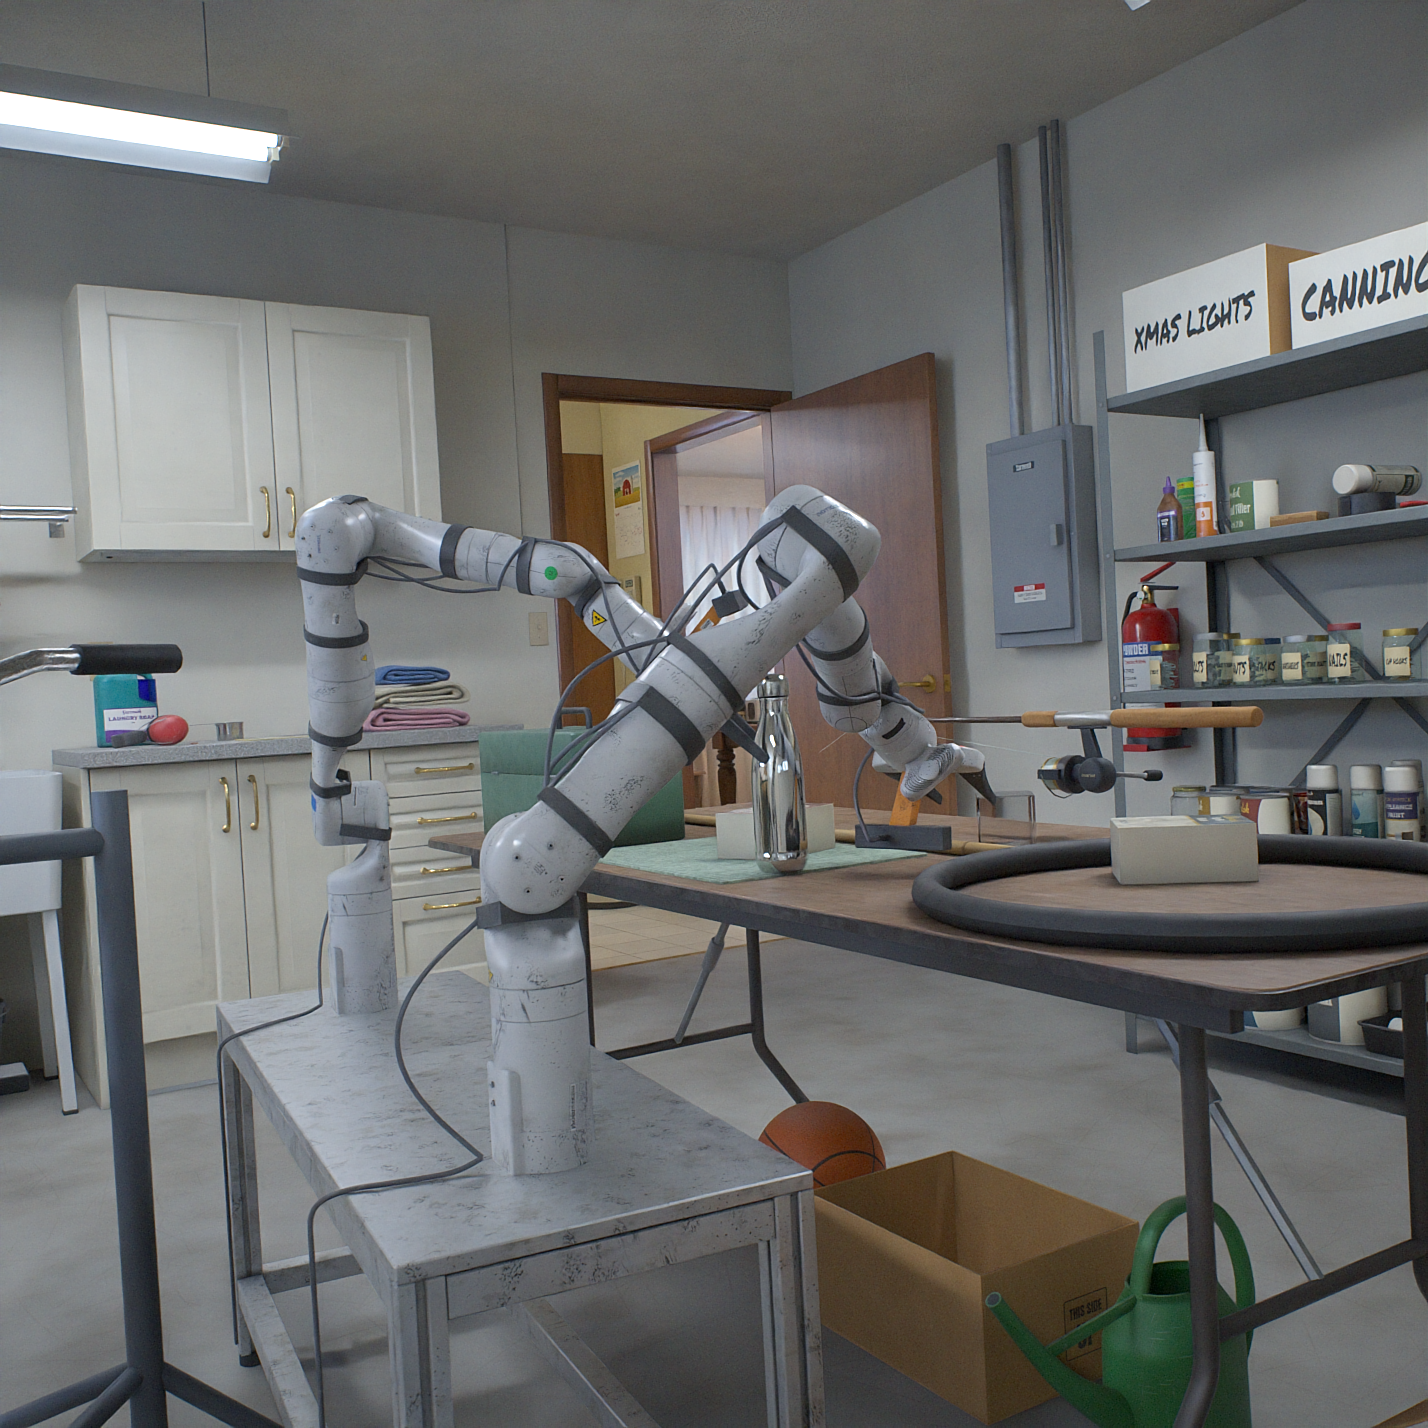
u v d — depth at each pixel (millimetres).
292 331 4105
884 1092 3369
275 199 4407
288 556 4142
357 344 4207
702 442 6188
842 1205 2224
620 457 6661
